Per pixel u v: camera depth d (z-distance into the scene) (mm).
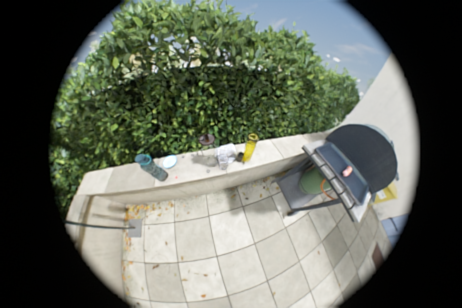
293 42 380
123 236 501
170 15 202
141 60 299
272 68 468
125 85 364
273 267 530
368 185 215
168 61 316
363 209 171
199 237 693
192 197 946
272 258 588
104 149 513
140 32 156
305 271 455
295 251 611
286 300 288
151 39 235
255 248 659
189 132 704
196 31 255
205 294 349
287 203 958
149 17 152
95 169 569
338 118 1357
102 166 623
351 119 1117
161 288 301
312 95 771
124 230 544
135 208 738
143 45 242
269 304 284
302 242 660
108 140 486
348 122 1186
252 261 578
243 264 560
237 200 969
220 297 344
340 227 687
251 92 650
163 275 392
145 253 478
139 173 529
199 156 678
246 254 622
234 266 546
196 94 531
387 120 518
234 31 282
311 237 680
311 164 1009
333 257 476
